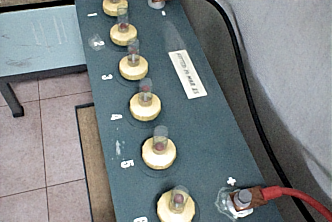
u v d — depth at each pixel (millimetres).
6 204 851
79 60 881
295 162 504
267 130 570
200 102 487
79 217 844
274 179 578
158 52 541
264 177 614
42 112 1021
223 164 430
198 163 429
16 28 746
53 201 863
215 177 419
